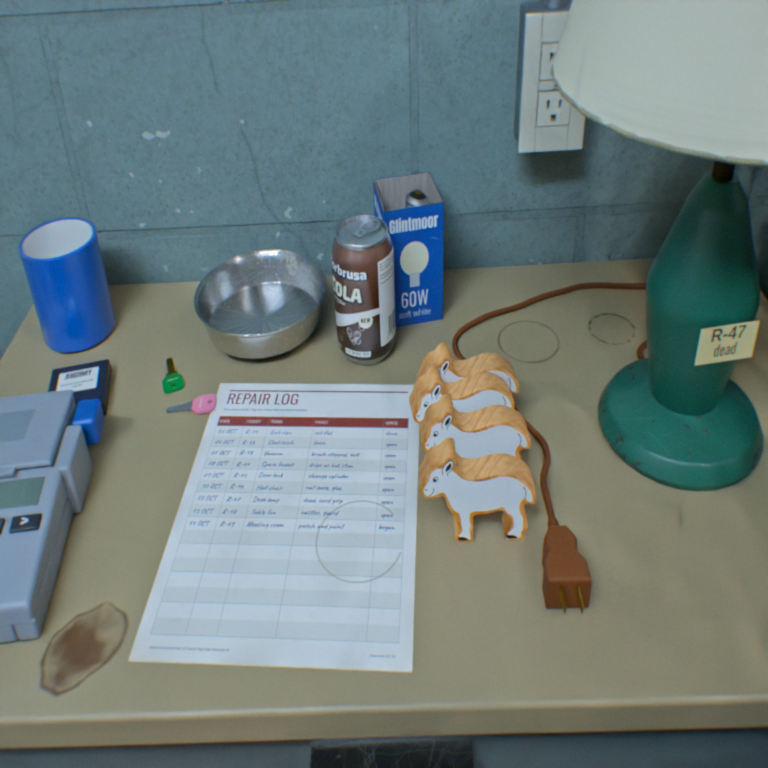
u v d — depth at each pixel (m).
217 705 0.538
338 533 0.641
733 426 0.669
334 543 0.634
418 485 0.678
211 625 0.584
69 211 0.913
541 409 0.742
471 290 0.900
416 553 0.624
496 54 0.825
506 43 0.820
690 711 0.527
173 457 0.722
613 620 0.570
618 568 0.603
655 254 0.931
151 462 0.718
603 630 0.564
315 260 0.938
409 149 0.873
